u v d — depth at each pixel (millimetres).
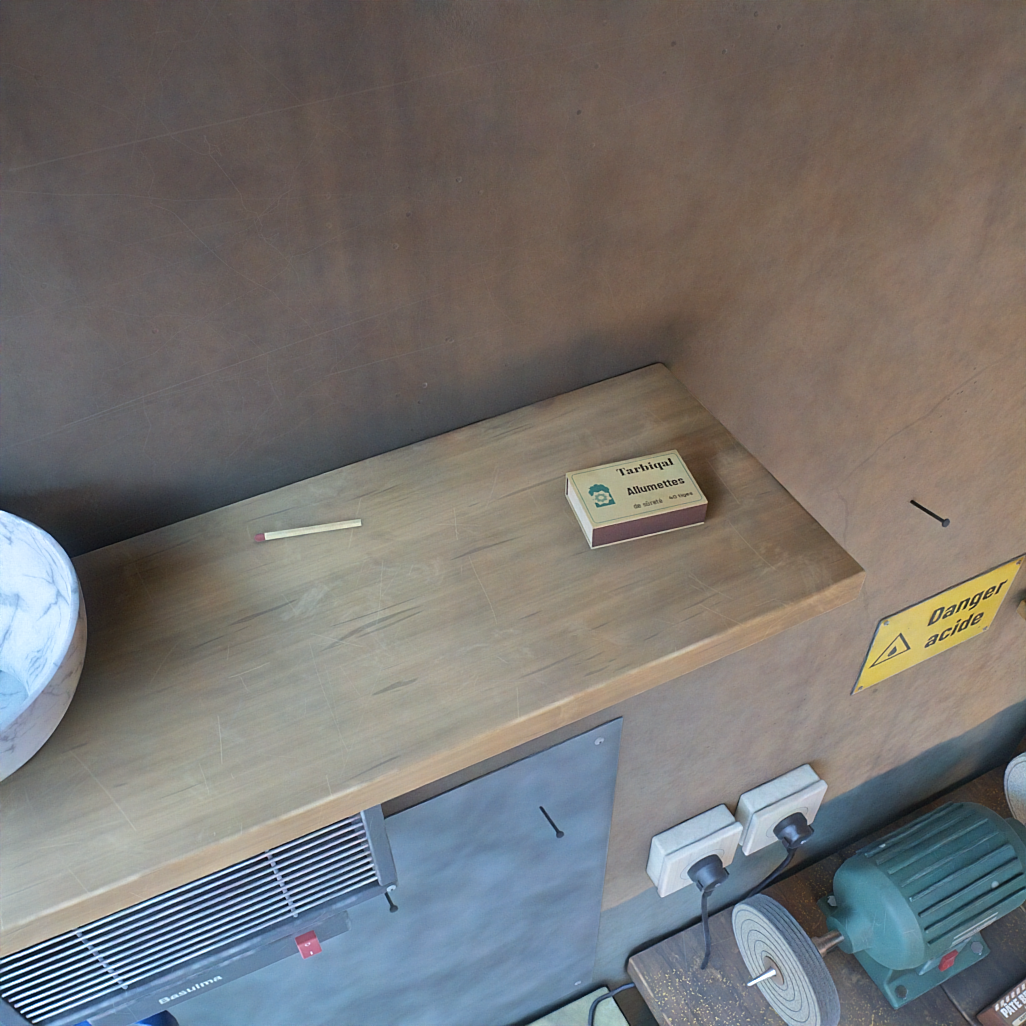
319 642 455
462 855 885
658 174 494
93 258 401
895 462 768
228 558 489
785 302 595
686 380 603
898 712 1124
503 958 1096
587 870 1029
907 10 491
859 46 494
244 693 438
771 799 1069
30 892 379
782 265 574
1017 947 1247
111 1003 633
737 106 487
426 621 462
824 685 984
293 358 474
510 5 406
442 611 466
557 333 535
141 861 388
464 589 474
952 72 531
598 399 559
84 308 413
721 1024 1199
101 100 363
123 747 421
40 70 347
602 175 481
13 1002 594
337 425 512
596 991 1287
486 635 456
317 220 433
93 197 385
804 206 550
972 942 1236
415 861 855
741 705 931
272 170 409
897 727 1155
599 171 478
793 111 504
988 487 862
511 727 428
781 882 1316
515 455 532
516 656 448
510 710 430
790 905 1295
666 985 1232
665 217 514
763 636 472
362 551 490
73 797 406
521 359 536
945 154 571
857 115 523
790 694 963
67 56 348
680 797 1012
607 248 511
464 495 513
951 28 511
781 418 668
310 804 403
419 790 783
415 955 988
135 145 379
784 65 482
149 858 388
